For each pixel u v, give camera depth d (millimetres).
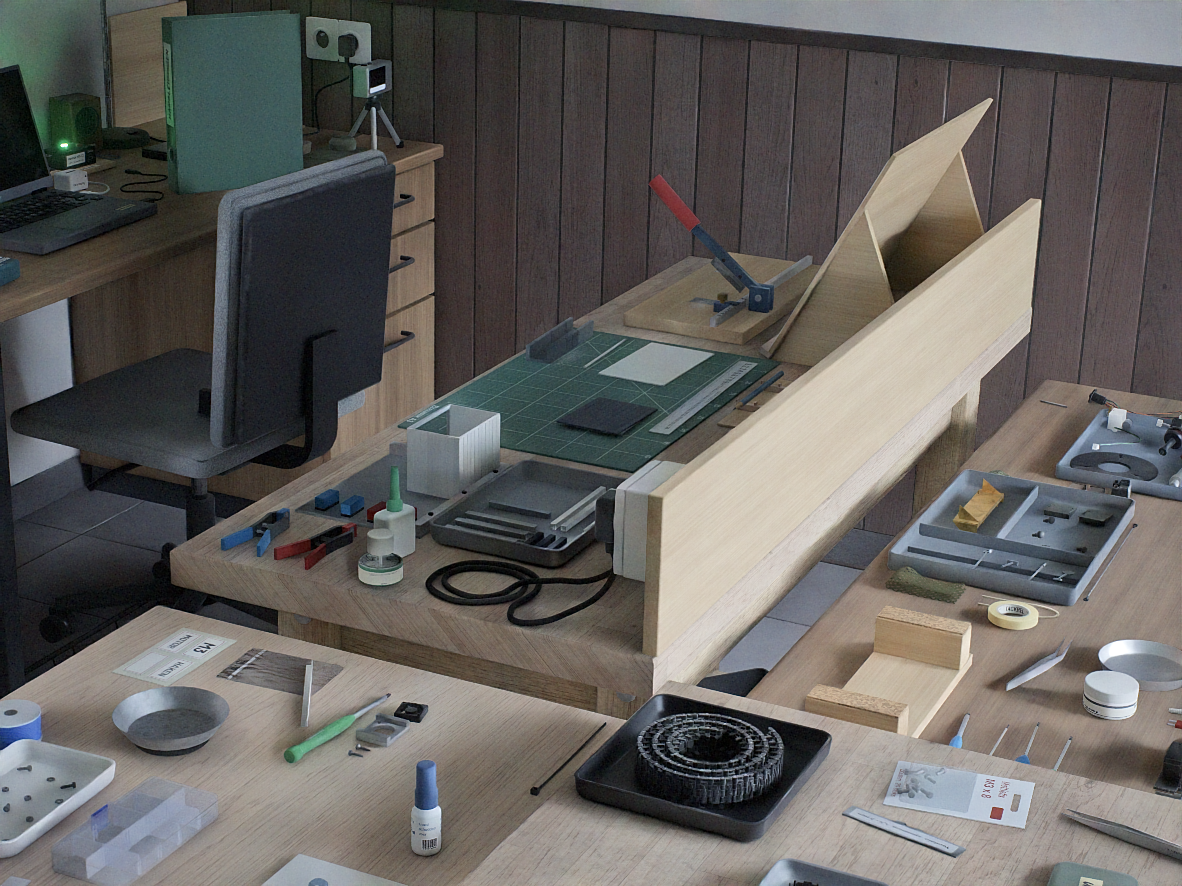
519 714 1922
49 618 3845
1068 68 3804
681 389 2624
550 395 2590
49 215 3700
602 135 4256
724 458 1991
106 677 1970
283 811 1751
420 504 2247
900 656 2139
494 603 2022
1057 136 3859
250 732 1877
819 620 2252
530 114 4312
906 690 2072
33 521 4396
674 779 1665
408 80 4411
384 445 2420
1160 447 2764
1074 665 2161
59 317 4422
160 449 3525
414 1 4339
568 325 2817
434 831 1685
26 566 4181
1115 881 1571
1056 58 3808
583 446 2425
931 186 2982
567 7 4195
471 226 4450
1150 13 3730
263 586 2089
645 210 4264
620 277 4333
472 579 2076
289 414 3560
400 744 1863
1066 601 2292
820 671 2133
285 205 3388
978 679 2126
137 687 1952
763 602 2350
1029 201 2945
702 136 4162
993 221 3959
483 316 4503
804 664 2147
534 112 4306
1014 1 3826
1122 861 1615
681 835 1634
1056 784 1724
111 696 1934
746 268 3098
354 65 4312
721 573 2038
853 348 2294
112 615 3980
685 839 1629
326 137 4459
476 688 1968
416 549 2142
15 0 4138
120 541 4309
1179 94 3743
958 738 1986
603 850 1611
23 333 4328
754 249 4185
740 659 3873
